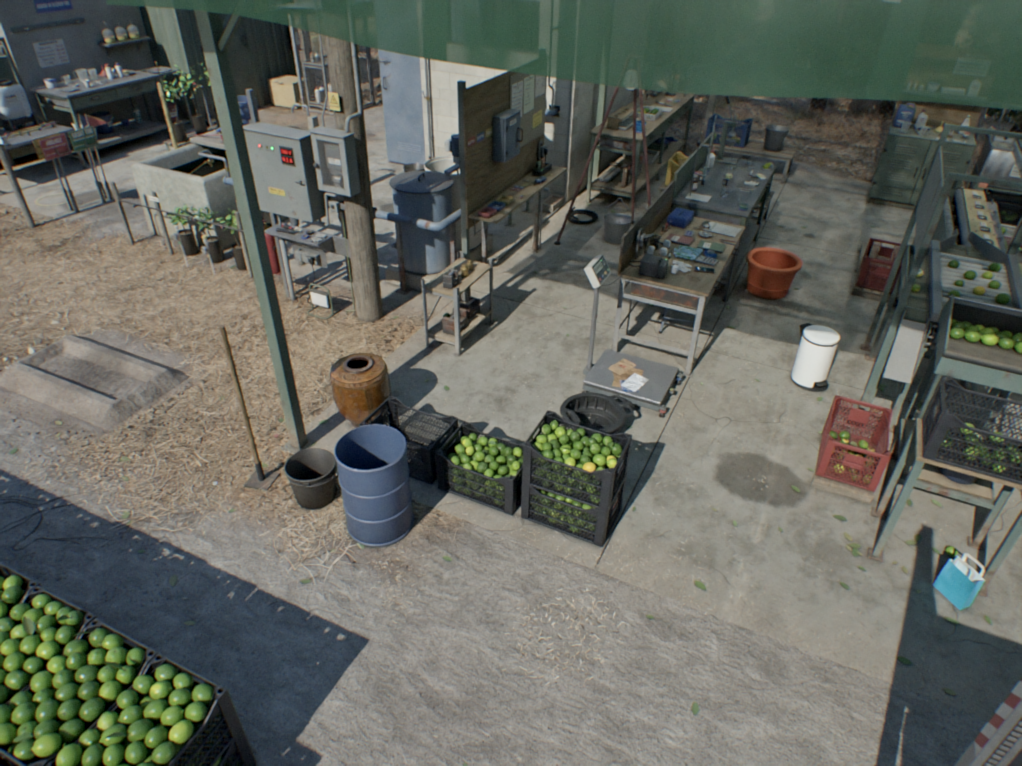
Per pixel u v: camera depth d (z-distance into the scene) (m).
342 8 2.603
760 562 4.015
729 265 6.733
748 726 3.224
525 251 7.336
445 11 2.453
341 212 6.350
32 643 2.812
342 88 4.977
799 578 3.928
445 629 3.599
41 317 5.979
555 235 7.691
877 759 3.117
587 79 2.359
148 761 2.498
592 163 8.220
